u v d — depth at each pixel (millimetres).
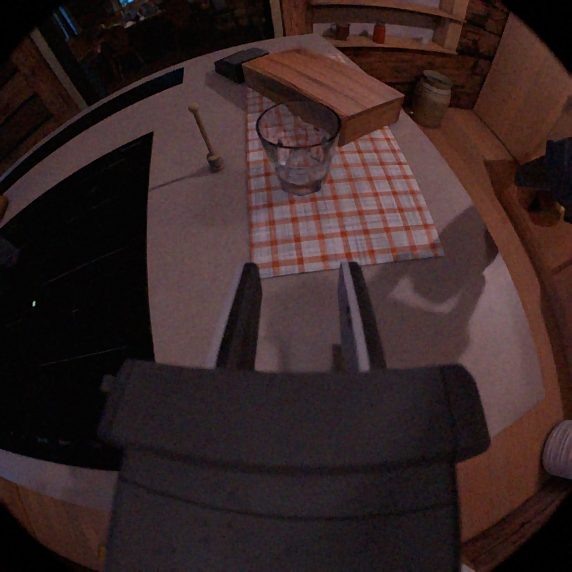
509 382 204
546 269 995
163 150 365
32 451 218
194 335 260
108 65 2434
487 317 233
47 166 434
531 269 1116
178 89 442
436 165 305
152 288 283
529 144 1181
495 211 1264
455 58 1159
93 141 423
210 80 438
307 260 273
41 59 597
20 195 420
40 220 363
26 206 394
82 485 204
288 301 263
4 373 264
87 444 224
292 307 260
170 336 262
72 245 324
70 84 832
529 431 822
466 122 1558
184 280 282
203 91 422
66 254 320
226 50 502
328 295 261
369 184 298
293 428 50
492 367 214
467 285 247
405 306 248
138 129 404
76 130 467
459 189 289
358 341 78
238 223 299
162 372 61
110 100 492
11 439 222
